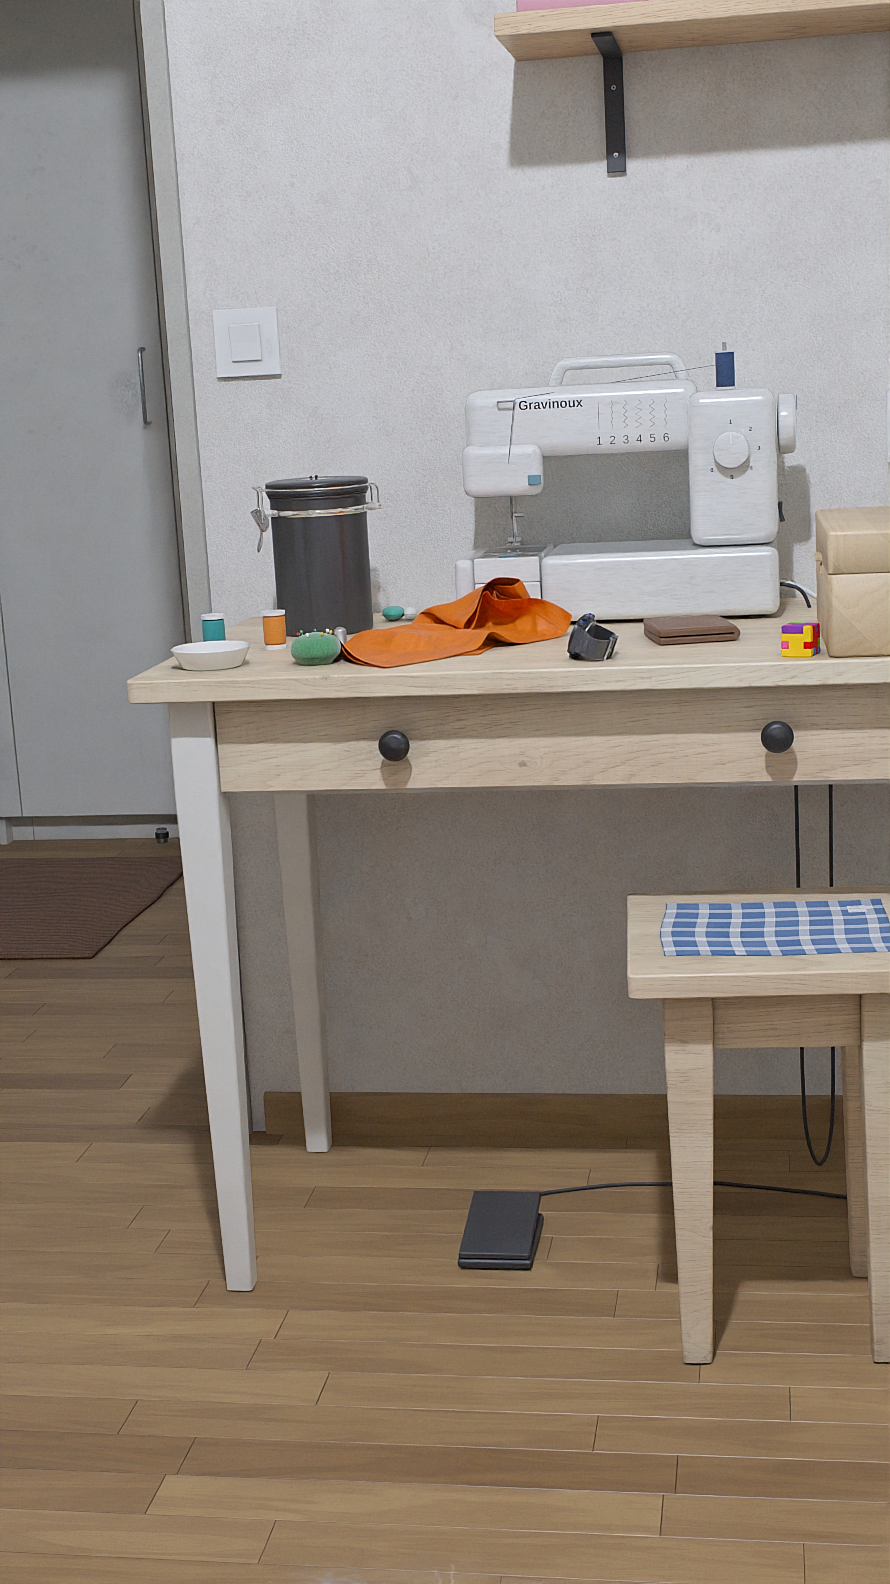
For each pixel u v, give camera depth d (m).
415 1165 2.685
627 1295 2.279
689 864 2.653
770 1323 2.195
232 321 2.584
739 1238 2.409
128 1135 2.849
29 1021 3.389
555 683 2.075
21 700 4.619
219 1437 2.022
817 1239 2.395
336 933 2.755
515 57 2.427
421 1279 2.348
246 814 2.738
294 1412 2.062
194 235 2.577
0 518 4.531
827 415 2.499
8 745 4.648
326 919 2.753
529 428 2.394
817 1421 1.989
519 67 2.467
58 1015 3.413
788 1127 2.698
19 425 4.476
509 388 2.406
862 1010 2.005
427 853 2.708
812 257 2.461
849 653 2.034
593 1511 1.855
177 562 4.487
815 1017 2.020
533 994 2.728
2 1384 2.154
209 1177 2.683
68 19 4.264
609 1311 2.243
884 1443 1.943
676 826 2.645
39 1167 2.750
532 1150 2.714
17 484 4.507
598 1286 2.305
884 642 2.026
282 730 2.179
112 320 4.391
